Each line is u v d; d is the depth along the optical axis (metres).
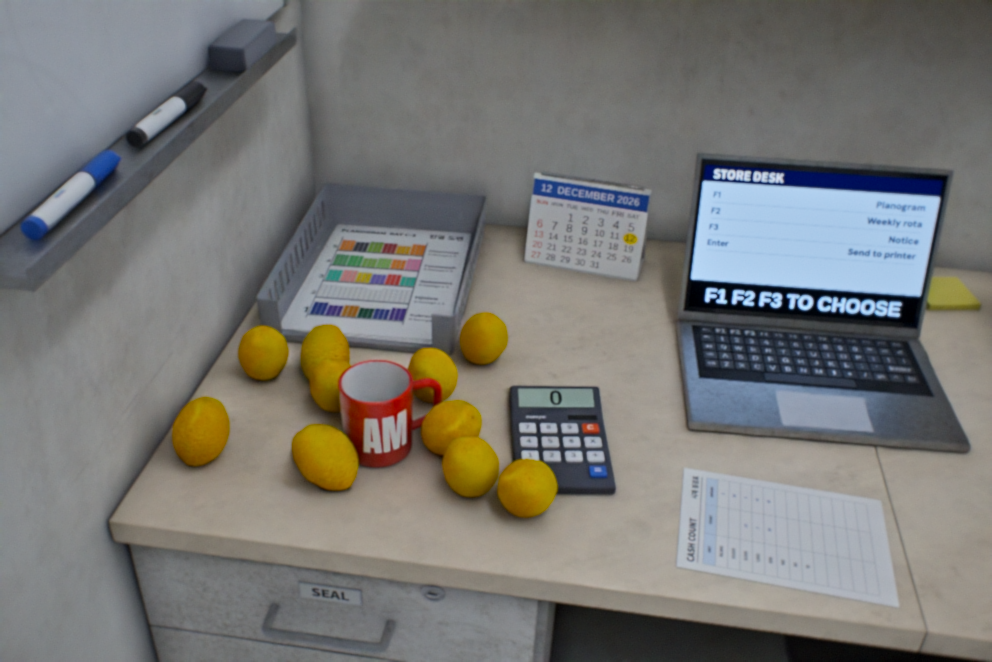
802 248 1.237
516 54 1.371
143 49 0.915
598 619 1.786
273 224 1.363
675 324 1.298
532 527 0.974
